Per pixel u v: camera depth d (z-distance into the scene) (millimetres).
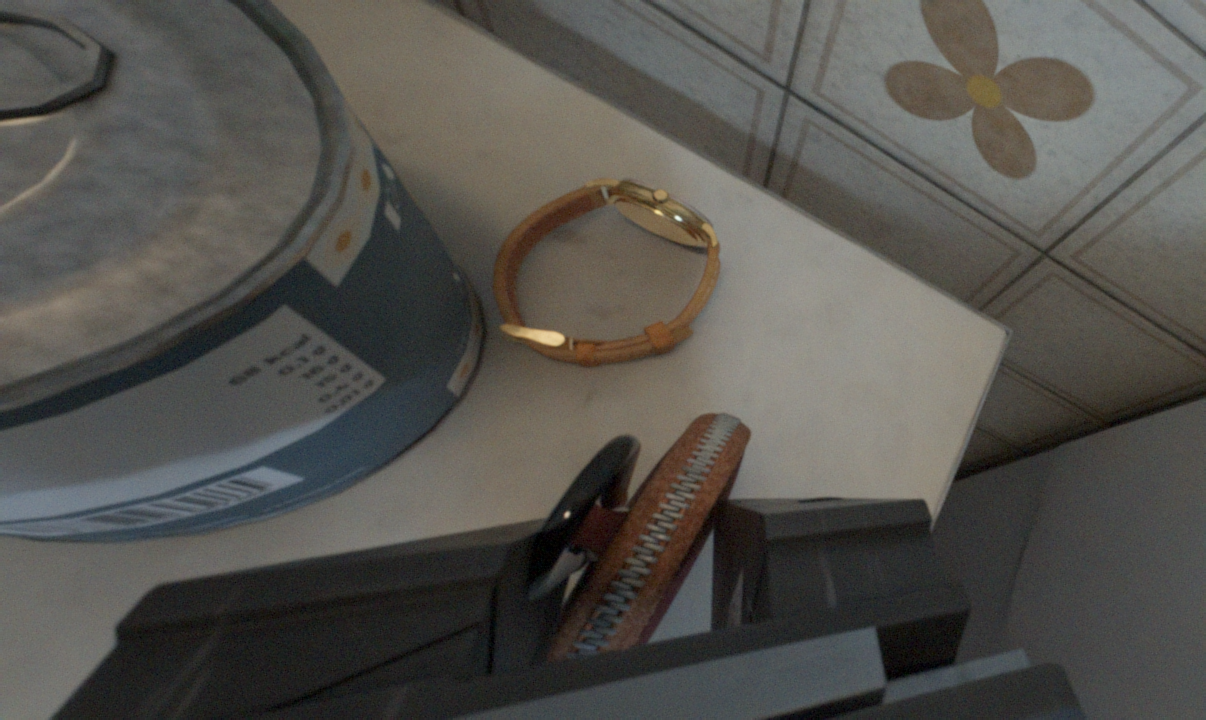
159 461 138
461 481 210
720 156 373
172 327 112
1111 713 294
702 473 162
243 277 118
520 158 247
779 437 255
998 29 243
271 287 122
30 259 110
